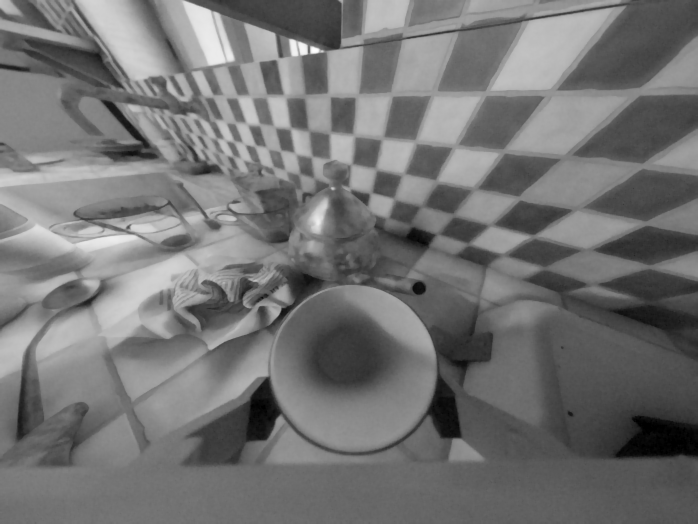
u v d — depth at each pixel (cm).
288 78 23.8
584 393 9.0
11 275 19.5
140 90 52.1
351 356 14.5
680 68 10.1
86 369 13.0
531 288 23.5
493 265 25.8
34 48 45.5
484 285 23.4
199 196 53.1
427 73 16.0
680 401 9.0
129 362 13.6
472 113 16.2
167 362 13.7
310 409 6.5
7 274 17.9
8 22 39.3
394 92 18.4
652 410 8.6
